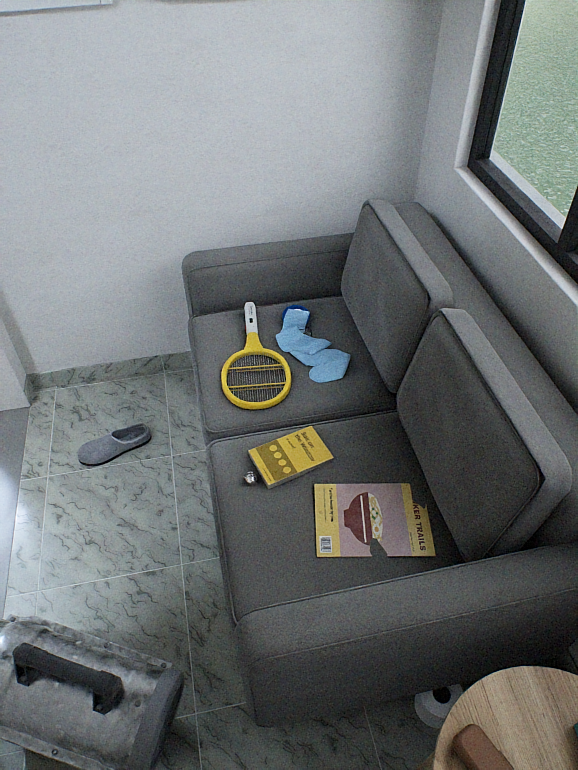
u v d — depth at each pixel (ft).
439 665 4.235
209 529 6.402
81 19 5.098
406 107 6.287
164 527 6.420
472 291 5.273
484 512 4.179
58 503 6.637
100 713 4.137
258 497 4.999
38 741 4.241
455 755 3.457
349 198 6.918
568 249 4.645
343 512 4.886
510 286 5.276
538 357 5.008
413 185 6.974
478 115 5.624
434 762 3.434
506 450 3.960
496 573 3.931
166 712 4.194
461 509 4.369
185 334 7.822
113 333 7.560
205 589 5.918
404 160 6.721
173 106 5.782
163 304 7.412
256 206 6.738
